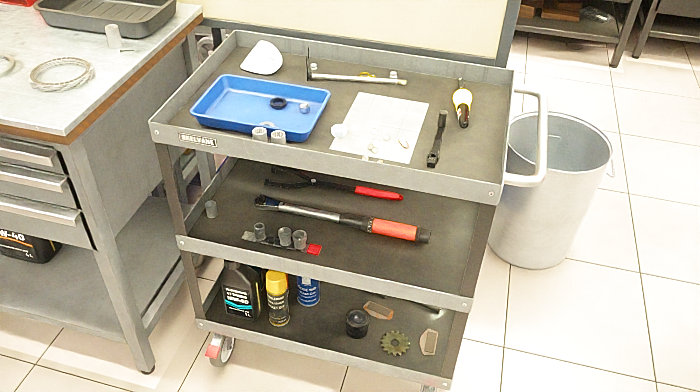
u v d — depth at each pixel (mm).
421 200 1595
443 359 1595
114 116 1342
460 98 1301
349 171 1143
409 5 1414
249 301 1616
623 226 2252
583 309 1943
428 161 1170
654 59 3296
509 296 1979
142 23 1359
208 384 1706
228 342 1712
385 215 1547
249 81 1362
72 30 1418
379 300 1744
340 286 1781
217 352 1654
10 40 1373
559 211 1866
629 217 2292
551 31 3170
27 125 1124
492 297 1974
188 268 1491
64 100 1181
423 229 1447
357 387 1710
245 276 1575
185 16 1490
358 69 1474
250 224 1510
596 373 1761
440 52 1463
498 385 1724
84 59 1287
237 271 1566
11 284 1753
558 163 2112
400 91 1398
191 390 1691
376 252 1445
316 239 1474
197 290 1543
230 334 1631
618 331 1879
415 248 1458
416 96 1382
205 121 1255
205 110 1305
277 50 1428
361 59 1485
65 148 1182
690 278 2056
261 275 1727
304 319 1686
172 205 1351
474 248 1189
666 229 2244
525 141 2077
